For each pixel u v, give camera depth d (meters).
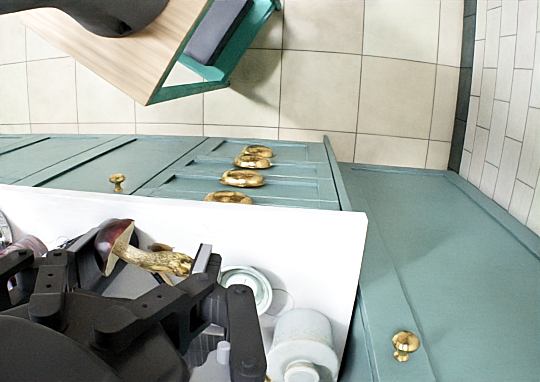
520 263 0.608
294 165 0.914
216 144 1.118
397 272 0.592
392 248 0.679
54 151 1.027
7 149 1.021
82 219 0.533
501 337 0.413
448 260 0.630
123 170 0.841
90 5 0.444
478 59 1.054
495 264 0.609
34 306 0.105
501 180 0.916
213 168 0.853
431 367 0.375
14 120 1.465
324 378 0.473
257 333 0.127
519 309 0.469
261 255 0.518
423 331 0.441
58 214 0.536
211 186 0.749
